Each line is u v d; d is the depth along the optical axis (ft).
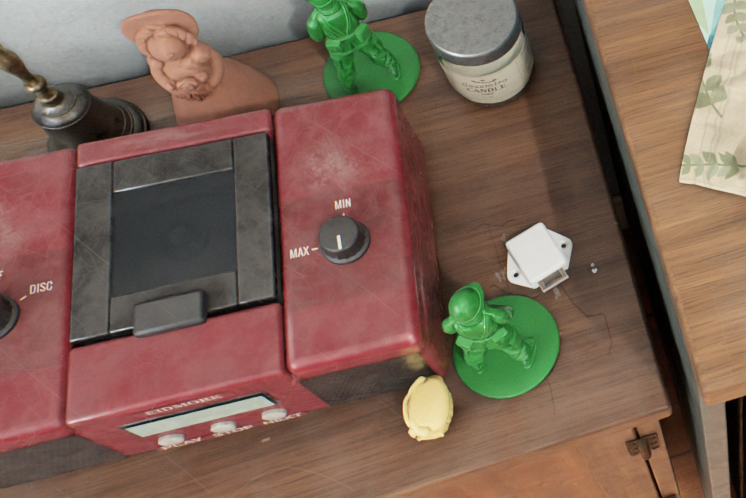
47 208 2.638
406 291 2.527
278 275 2.605
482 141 3.085
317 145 2.698
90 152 2.702
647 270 3.762
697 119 2.194
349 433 2.732
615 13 2.323
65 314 2.529
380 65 3.077
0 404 2.437
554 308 2.861
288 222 2.609
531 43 3.228
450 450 2.706
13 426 2.416
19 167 2.687
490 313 2.448
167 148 2.705
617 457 3.211
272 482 2.686
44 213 2.633
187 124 2.733
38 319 2.519
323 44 3.238
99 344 2.490
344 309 2.510
